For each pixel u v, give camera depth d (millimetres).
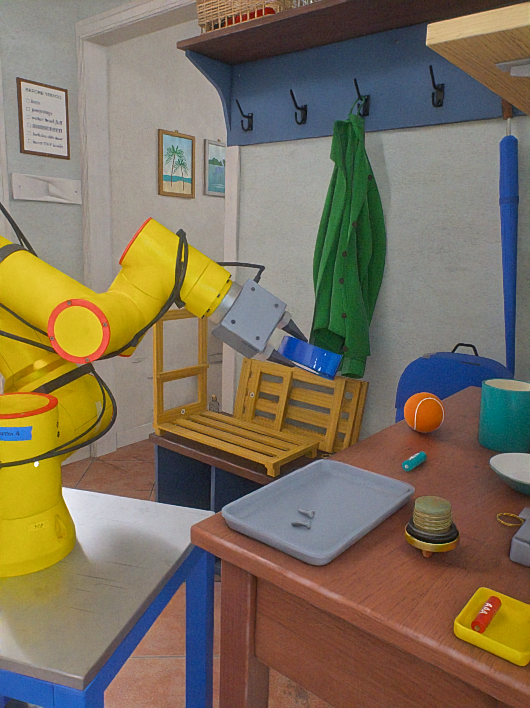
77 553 789
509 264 1502
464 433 914
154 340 1945
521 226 1525
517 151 1469
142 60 2902
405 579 510
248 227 2128
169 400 3401
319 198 1914
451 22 512
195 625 930
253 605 595
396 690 498
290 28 1674
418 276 1729
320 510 631
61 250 2708
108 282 2894
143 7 2302
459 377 1410
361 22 1612
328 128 1832
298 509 624
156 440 2013
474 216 1599
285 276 2049
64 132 2619
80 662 588
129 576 740
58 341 685
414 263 1731
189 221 3313
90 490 2606
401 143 1706
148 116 2981
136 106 2915
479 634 423
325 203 1755
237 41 1797
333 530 588
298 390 2023
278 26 1661
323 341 1819
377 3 1481
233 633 609
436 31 521
